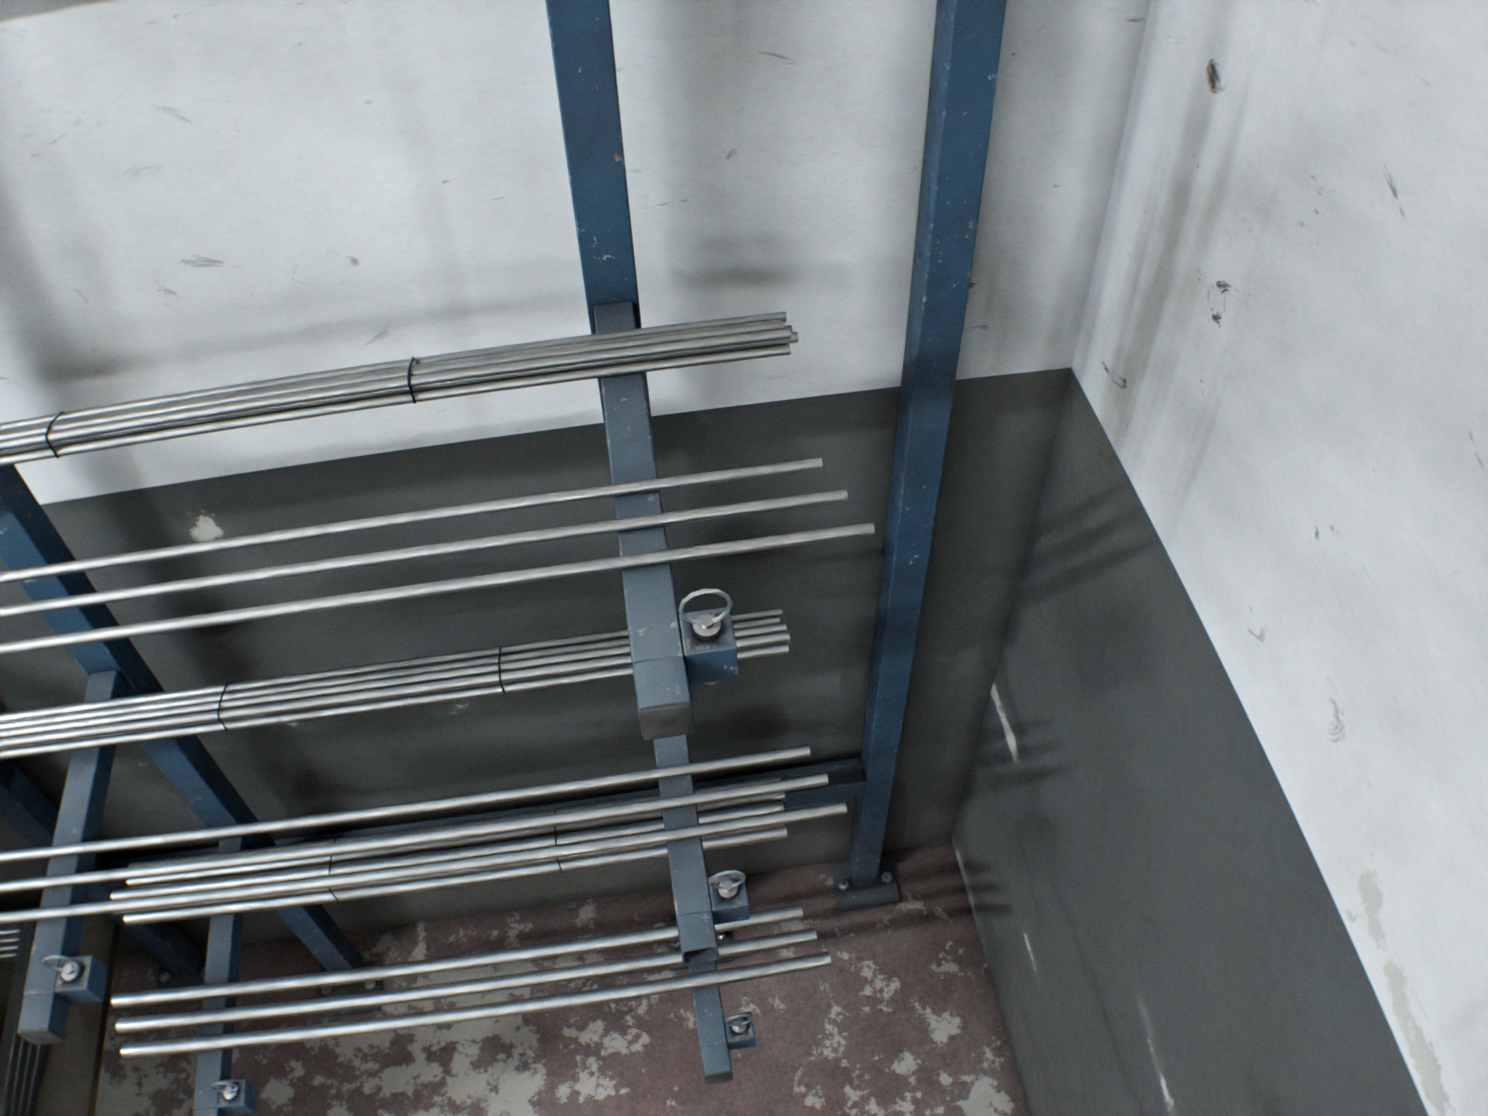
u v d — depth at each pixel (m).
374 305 0.911
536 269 0.915
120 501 1.014
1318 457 0.702
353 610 1.187
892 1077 1.608
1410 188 0.571
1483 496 0.551
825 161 0.886
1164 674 0.979
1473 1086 0.595
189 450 0.985
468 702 1.344
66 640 0.635
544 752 1.453
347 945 1.654
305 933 1.545
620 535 0.693
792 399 1.072
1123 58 0.853
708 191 0.889
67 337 0.871
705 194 0.890
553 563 1.186
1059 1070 1.404
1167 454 0.920
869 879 1.800
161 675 1.211
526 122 0.816
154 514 1.034
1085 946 1.261
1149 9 0.823
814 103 0.845
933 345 0.984
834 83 0.835
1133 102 0.878
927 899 1.792
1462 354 0.552
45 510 1.003
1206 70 0.759
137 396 0.930
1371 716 0.676
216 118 0.763
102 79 0.722
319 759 1.383
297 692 1.006
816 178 0.896
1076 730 1.217
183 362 0.914
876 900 1.786
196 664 1.208
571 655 1.033
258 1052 1.622
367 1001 1.177
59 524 1.019
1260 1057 0.861
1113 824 1.139
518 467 1.076
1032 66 0.848
